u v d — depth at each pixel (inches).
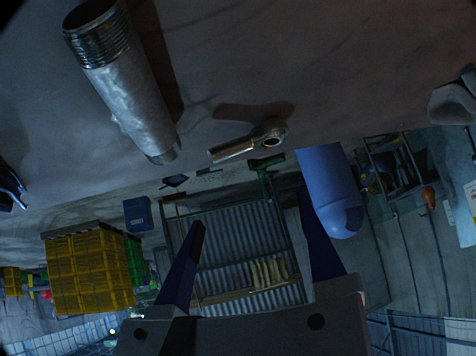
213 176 115.97
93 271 122.28
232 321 3.49
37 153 7.10
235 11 4.85
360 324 2.72
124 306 128.18
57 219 110.39
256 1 4.67
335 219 84.32
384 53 7.16
